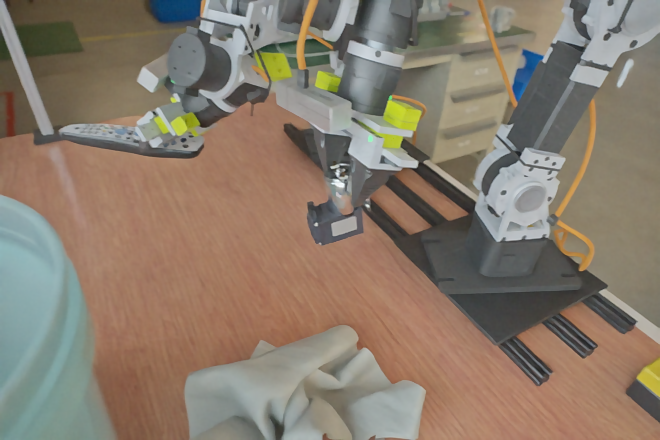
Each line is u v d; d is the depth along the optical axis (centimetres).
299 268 70.6
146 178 89.1
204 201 83.7
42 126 97.9
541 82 53.4
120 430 49.4
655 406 52.1
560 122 51.2
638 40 47.1
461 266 66.9
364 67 43.8
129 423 50.1
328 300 65.5
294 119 112.7
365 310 64.3
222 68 53.8
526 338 61.4
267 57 60.4
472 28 188.2
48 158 93.7
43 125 98.0
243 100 61.3
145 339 59.0
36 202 81.6
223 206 82.7
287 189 87.9
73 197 83.2
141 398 52.4
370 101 45.3
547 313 61.6
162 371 55.3
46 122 97.9
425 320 63.2
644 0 43.5
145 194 84.8
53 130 100.9
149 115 59.7
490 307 62.1
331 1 40.2
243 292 66.1
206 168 92.9
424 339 60.6
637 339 62.0
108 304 63.4
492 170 58.8
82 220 78.0
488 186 59.1
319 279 68.8
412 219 81.7
